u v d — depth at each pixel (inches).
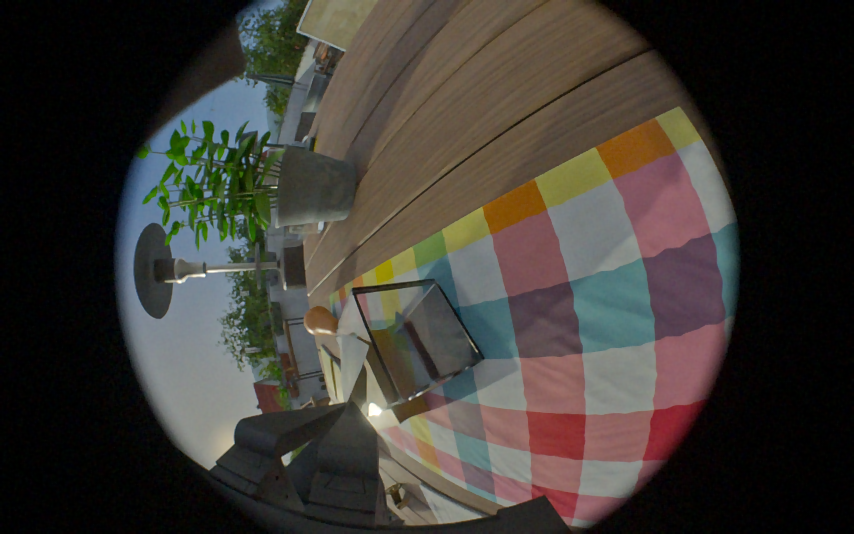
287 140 155.02
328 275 18.29
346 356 5.15
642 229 2.72
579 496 2.66
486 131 5.40
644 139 2.35
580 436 3.31
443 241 6.94
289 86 142.37
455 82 6.04
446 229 6.82
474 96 5.53
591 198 3.51
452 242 6.65
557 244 4.21
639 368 2.61
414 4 7.59
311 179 10.38
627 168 2.79
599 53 2.40
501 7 3.84
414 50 7.75
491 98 5.08
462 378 6.42
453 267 6.66
